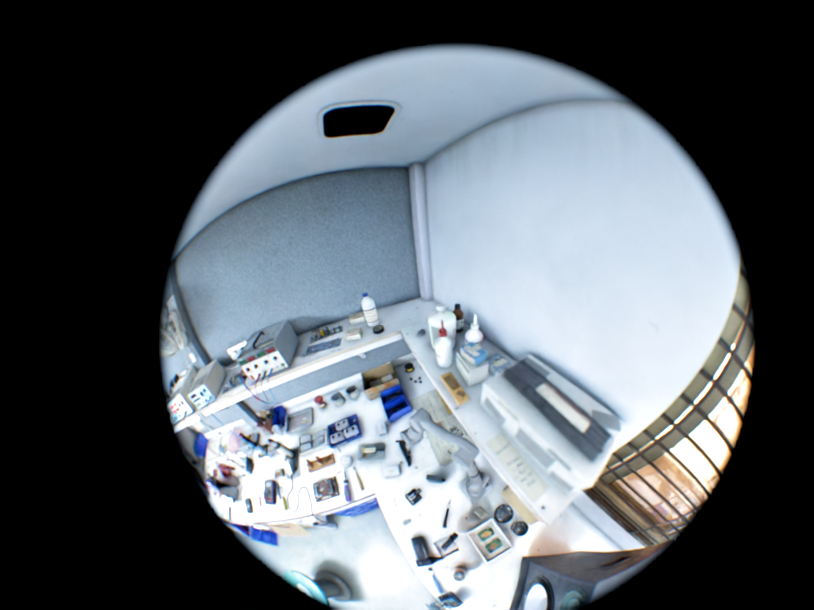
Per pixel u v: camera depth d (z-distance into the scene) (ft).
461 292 2.938
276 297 2.394
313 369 2.412
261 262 1.937
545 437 1.113
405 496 2.254
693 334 0.567
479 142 1.372
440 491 2.390
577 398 1.364
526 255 1.621
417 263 3.718
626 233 0.799
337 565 1.785
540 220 1.333
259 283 2.067
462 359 1.980
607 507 1.400
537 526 1.783
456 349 2.561
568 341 1.545
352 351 2.696
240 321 2.041
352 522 3.127
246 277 1.842
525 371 1.545
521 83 0.397
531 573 0.952
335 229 2.502
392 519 1.941
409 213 3.079
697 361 0.552
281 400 3.252
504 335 2.361
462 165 1.755
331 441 2.869
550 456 1.065
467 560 1.438
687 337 0.613
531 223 1.422
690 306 0.555
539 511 0.924
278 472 2.048
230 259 1.467
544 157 0.982
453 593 0.919
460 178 1.896
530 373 1.497
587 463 0.900
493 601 0.744
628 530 0.941
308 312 2.920
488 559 1.427
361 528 3.037
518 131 0.983
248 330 2.221
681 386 0.680
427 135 1.404
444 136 1.460
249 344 1.822
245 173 0.570
